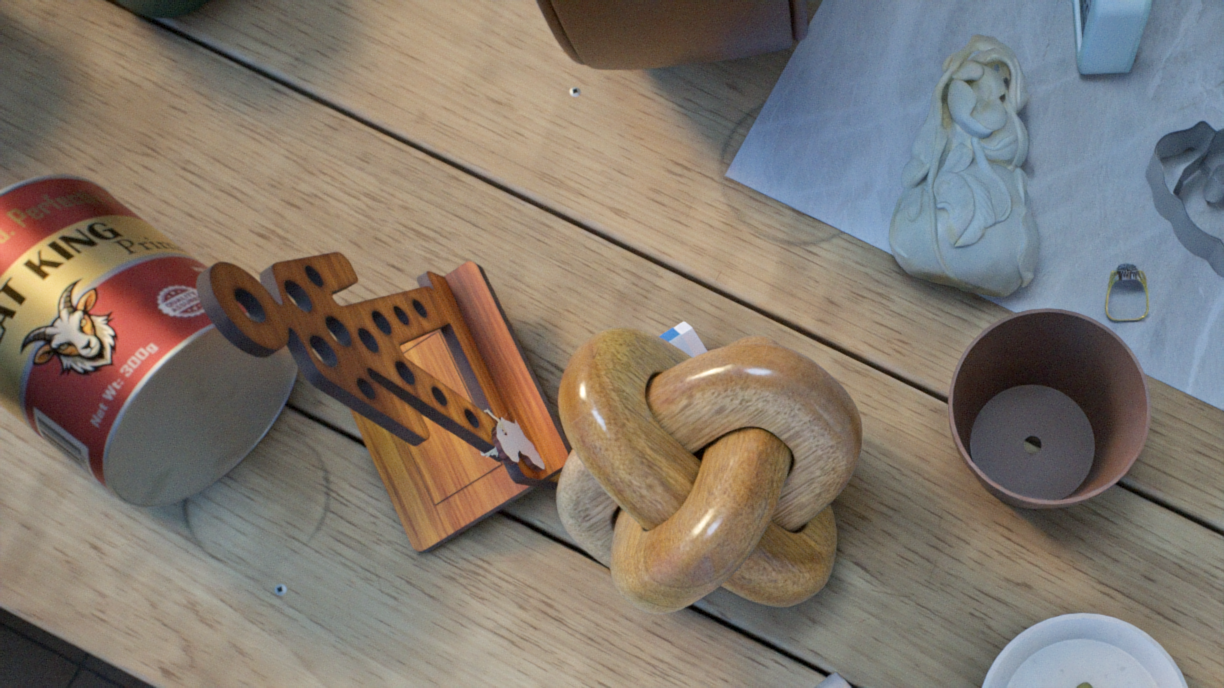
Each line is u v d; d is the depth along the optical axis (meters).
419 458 0.597
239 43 0.646
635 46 0.529
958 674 0.594
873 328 0.624
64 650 1.439
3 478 0.603
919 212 0.594
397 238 0.629
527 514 0.605
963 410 0.582
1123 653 0.592
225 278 0.443
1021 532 0.607
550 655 0.592
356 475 0.606
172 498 0.578
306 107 0.641
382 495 0.605
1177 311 0.627
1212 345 0.624
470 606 0.596
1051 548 0.606
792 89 0.646
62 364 0.520
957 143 0.612
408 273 0.625
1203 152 0.639
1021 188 0.605
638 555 0.513
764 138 0.641
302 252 0.627
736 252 0.630
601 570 0.600
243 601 0.595
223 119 0.639
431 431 0.597
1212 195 0.628
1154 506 0.611
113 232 0.545
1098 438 0.608
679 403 0.518
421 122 0.640
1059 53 0.652
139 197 0.630
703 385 0.513
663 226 0.632
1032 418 0.615
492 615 0.595
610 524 0.561
